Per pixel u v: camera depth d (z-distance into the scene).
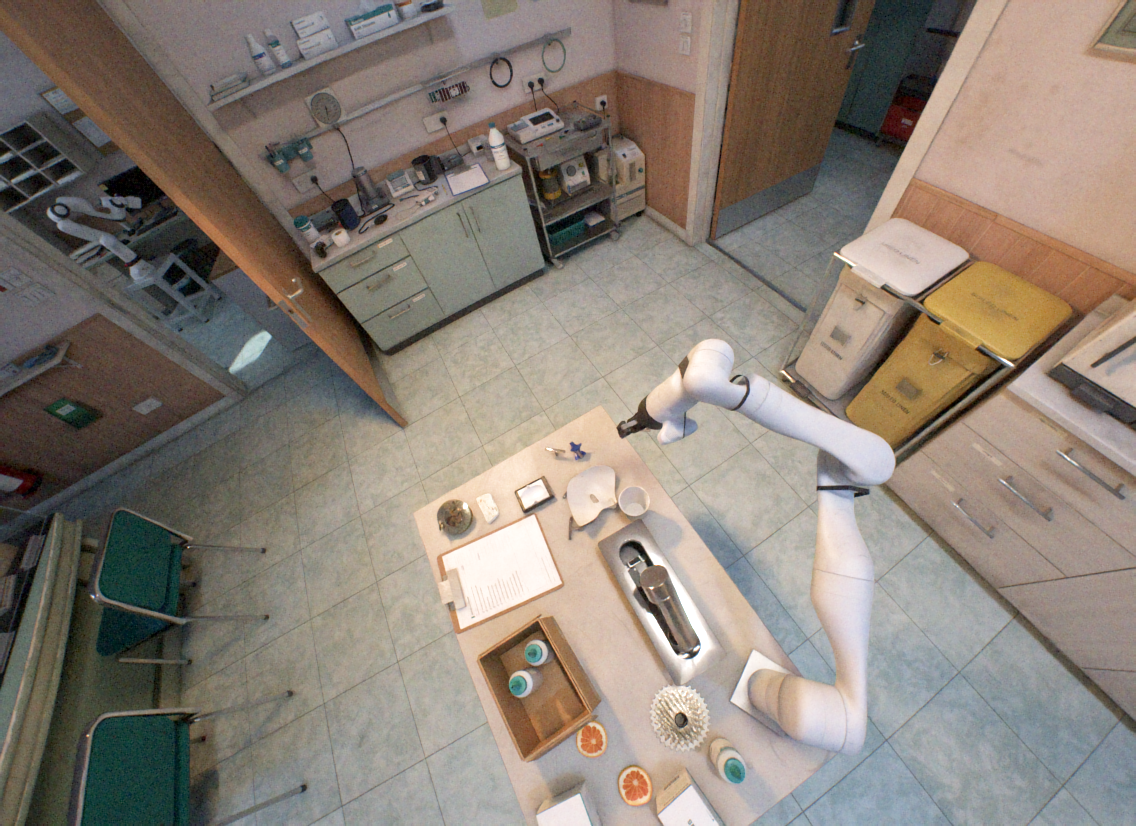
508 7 1.906
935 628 1.328
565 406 2.198
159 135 1.122
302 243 2.238
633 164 2.639
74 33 0.928
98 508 2.415
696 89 1.940
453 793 1.318
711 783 0.715
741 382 0.615
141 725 1.038
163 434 2.583
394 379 2.549
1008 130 1.002
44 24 0.802
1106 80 0.797
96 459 2.435
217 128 1.670
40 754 1.035
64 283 1.738
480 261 2.438
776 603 1.491
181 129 1.363
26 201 2.755
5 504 2.292
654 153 2.555
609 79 2.435
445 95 1.949
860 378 1.747
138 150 0.941
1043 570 1.085
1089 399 0.836
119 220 2.894
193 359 2.377
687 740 0.761
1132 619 0.908
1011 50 0.912
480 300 2.736
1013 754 1.091
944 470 1.269
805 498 1.694
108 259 3.117
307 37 1.520
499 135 1.966
